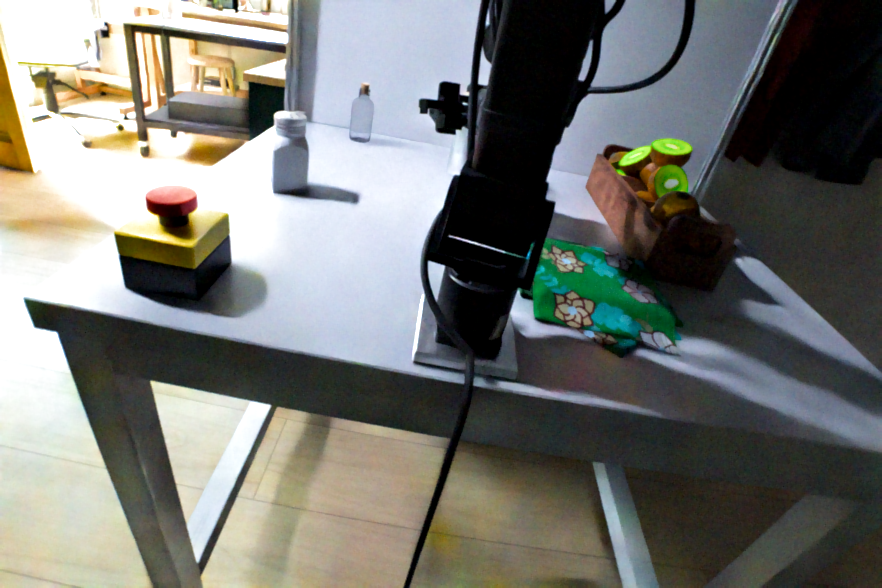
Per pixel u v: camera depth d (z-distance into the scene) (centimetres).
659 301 48.7
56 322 36.0
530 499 114.6
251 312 38.4
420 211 61.8
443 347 37.2
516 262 36.9
